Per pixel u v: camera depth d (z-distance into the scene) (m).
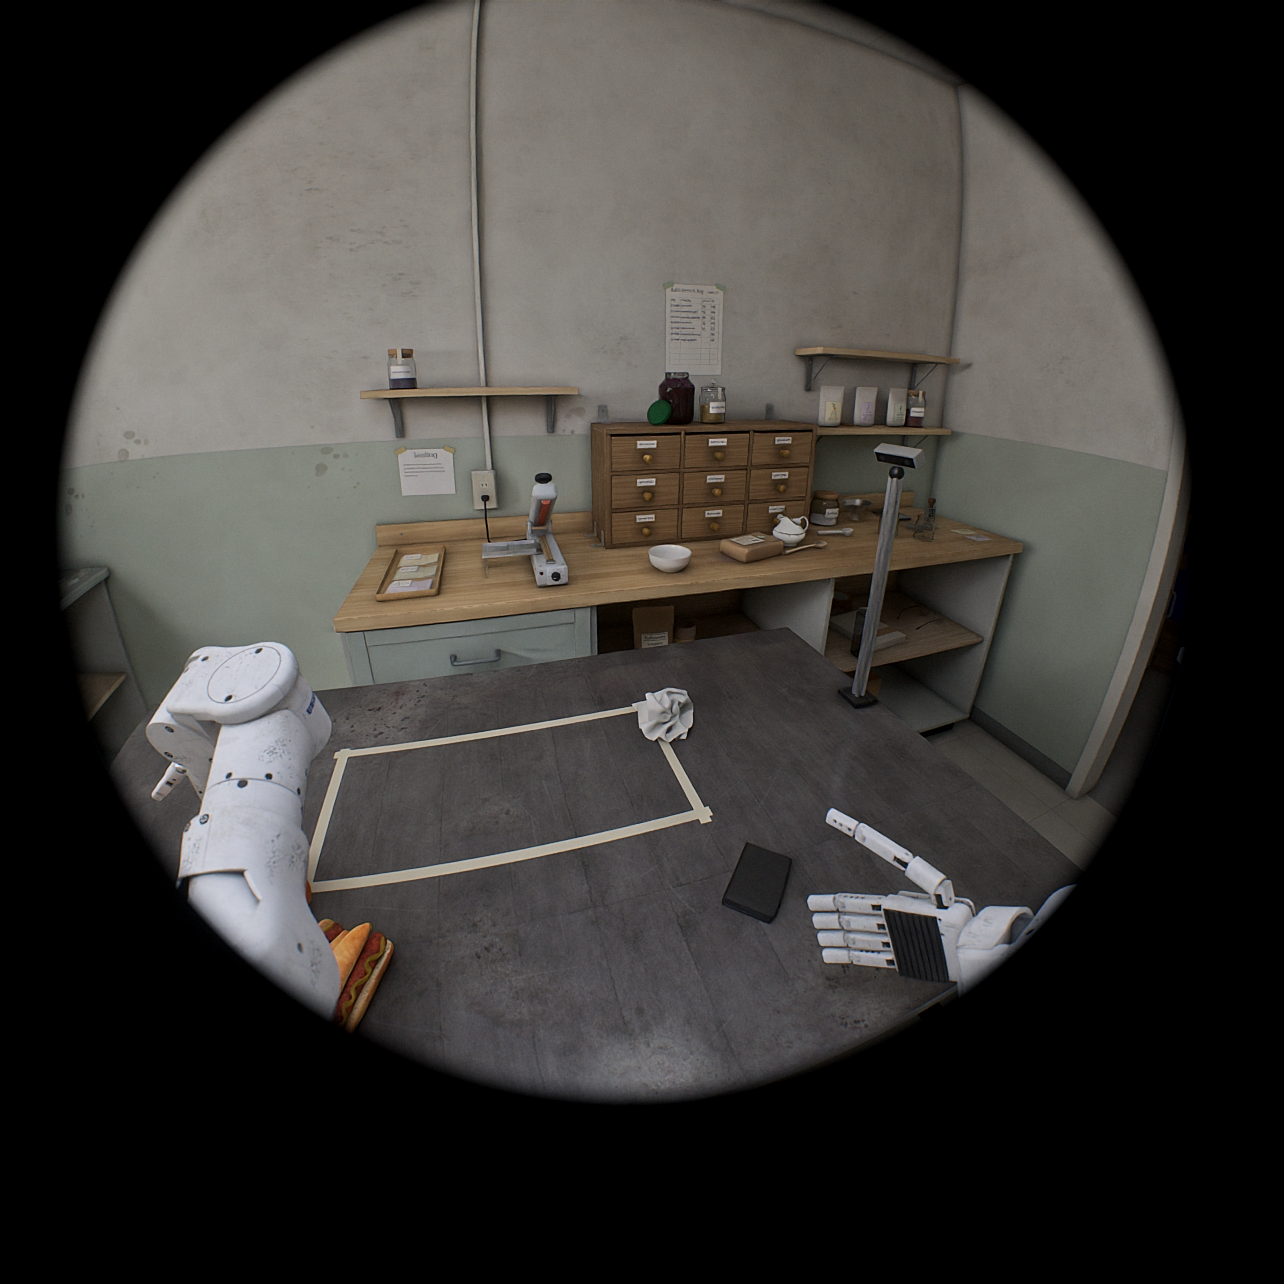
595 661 1.182
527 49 1.288
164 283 1.214
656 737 0.917
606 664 1.170
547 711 1.001
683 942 0.557
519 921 0.581
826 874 0.641
